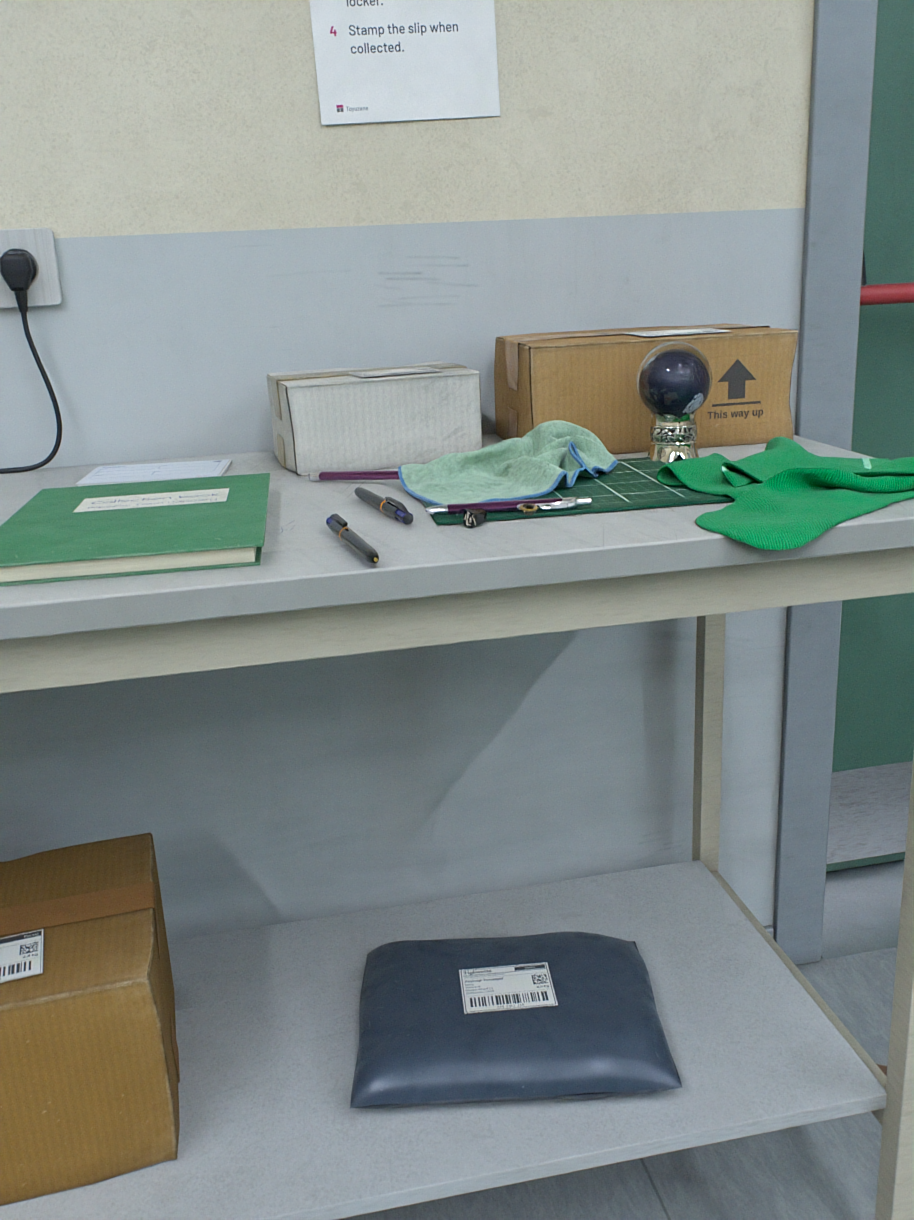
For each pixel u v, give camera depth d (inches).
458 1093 43.04
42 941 41.36
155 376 50.80
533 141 51.29
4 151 47.04
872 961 67.23
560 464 42.14
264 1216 39.10
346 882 60.07
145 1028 39.61
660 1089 43.12
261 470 47.11
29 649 31.01
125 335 50.05
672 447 43.65
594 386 45.79
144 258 49.32
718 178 53.50
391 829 59.72
